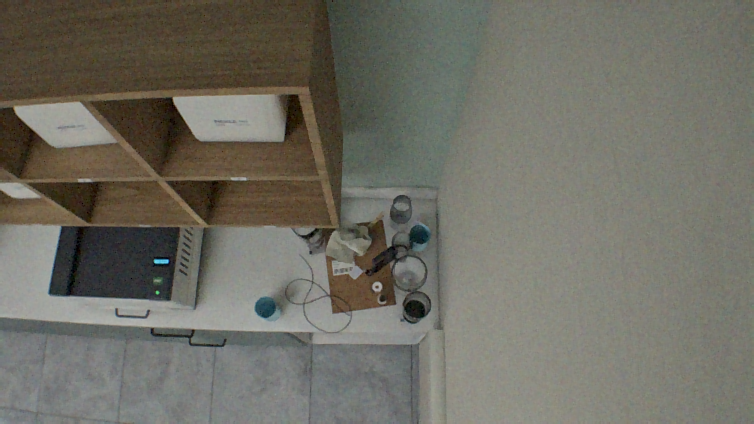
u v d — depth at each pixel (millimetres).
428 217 1671
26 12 701
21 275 1596
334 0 837
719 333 256
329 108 913
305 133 945
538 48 593
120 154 932
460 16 871
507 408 726
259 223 1190
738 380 236
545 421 554
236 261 1618
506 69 753
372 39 938
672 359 305
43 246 1634
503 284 775
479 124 968
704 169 275
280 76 645
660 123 325
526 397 634
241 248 1634
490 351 854
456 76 1051
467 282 1093
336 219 1141
